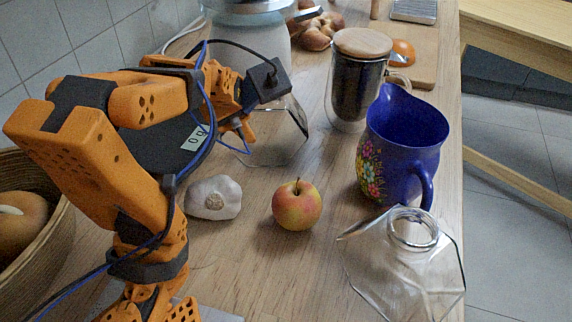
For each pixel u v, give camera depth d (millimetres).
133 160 227
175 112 249
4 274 324
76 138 183
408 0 989
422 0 995
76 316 378
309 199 428
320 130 607
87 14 594
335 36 528
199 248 441
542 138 2054
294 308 390
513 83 2172
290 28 785
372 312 388
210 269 421
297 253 438
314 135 598
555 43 1267
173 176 255
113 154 206
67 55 576
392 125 496
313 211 427
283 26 621
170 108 241
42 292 389
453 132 610
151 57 303
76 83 210
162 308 322
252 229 462
